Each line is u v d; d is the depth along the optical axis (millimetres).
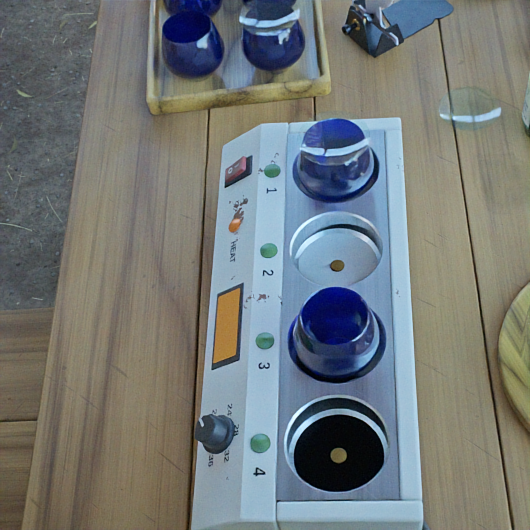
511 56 918
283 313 693
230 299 719
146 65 967
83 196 878
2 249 2032
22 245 2032
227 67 944
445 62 925
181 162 888
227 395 674
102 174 891
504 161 847
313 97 919
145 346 781
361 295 695
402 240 718
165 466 720
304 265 745
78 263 836
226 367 688
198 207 856
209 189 866
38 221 2064
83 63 2329
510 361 719
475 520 671
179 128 913
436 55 929
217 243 766
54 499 715
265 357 675
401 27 954
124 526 697
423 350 750
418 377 738
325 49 921
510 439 701
